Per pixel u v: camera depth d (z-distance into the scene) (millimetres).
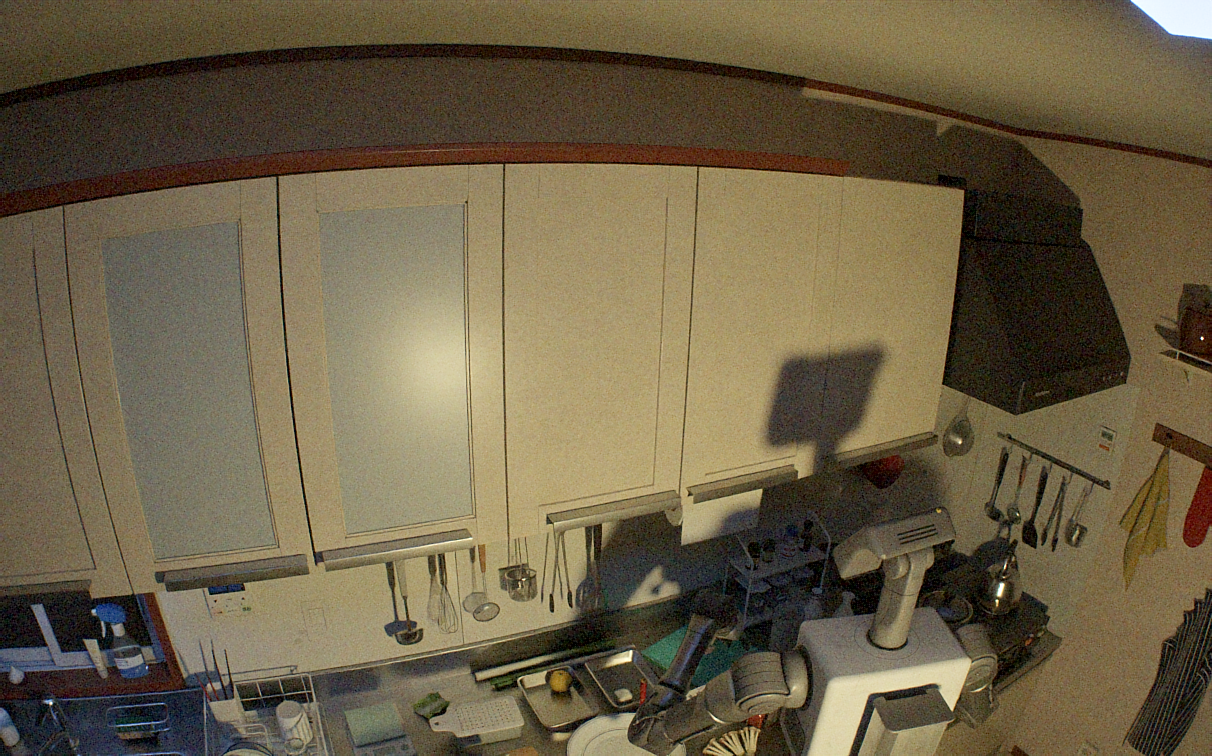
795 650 1243
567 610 1953
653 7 992
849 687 1107
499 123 1486
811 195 1462
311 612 1620
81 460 981
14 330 873
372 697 1722
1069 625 2215
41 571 988
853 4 831
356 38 1203
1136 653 1922
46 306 888
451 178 1141
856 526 2392
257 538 1177
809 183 1450
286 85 1263
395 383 1214
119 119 1120
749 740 1613
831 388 1652
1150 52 659
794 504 2214
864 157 1939
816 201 1472
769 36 1176
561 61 1497
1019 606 2238
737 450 1588
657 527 1997
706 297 1423
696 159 1315
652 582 2053
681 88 1639
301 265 1076
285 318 1089
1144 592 1911
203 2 726
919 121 1995
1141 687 1884
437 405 1259
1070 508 2217
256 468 1143
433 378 1241
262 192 1012
